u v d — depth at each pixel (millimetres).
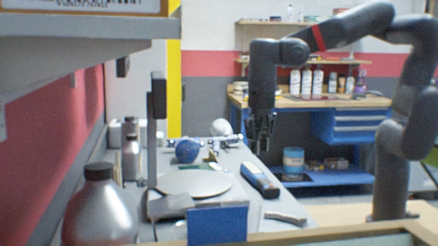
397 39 1136
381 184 1169
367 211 1308
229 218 397
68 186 1053
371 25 1055
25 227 679
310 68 4001
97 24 448
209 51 3782
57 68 538
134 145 1394
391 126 1133
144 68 1951
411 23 1072
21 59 527
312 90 4018
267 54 1028
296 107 3450
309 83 3886
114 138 1775
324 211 1301
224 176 1269
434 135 1059
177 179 1233
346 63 4064
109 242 546
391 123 1146
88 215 561
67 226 553
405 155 1068
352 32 1049
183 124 3863
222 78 3853
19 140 655
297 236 418
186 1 3660
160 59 1957
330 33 1086
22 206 664
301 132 4110
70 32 444
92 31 448
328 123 3626
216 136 1917
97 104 1707
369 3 1066
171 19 462
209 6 3706
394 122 1142
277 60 1033
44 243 800
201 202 1100
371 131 3623
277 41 1032
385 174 1156
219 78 3847
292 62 1032
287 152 3900
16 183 636
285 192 1316
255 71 1043
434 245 405
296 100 3456
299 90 3992
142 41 552
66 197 1024
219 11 3732
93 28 448
